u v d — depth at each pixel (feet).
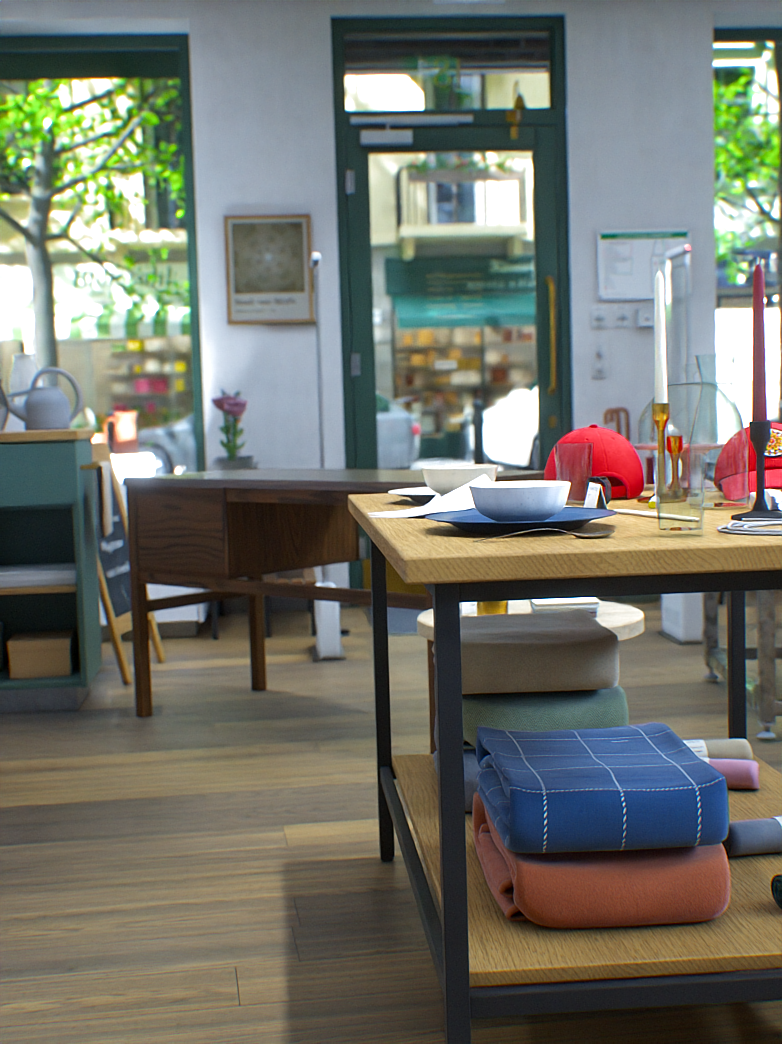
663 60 21.716
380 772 9.503
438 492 8.551
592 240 21.840
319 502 12.446
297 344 21.609
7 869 9.651
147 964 7.901
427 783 8.793
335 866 9.503
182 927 8.456
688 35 21.717
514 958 5.967
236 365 21.561
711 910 6.254
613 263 21.835
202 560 13.556
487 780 7.002
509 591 5.656
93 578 15.501
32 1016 7.258
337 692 15.377
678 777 6.331
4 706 14.822
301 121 21.362
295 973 7.711
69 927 8.514
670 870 6.259
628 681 15.496
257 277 21.415
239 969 7.791
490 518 6.492
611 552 5.526
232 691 15.610
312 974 7.691
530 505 6.318
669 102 21.772
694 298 22.032
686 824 6.188
